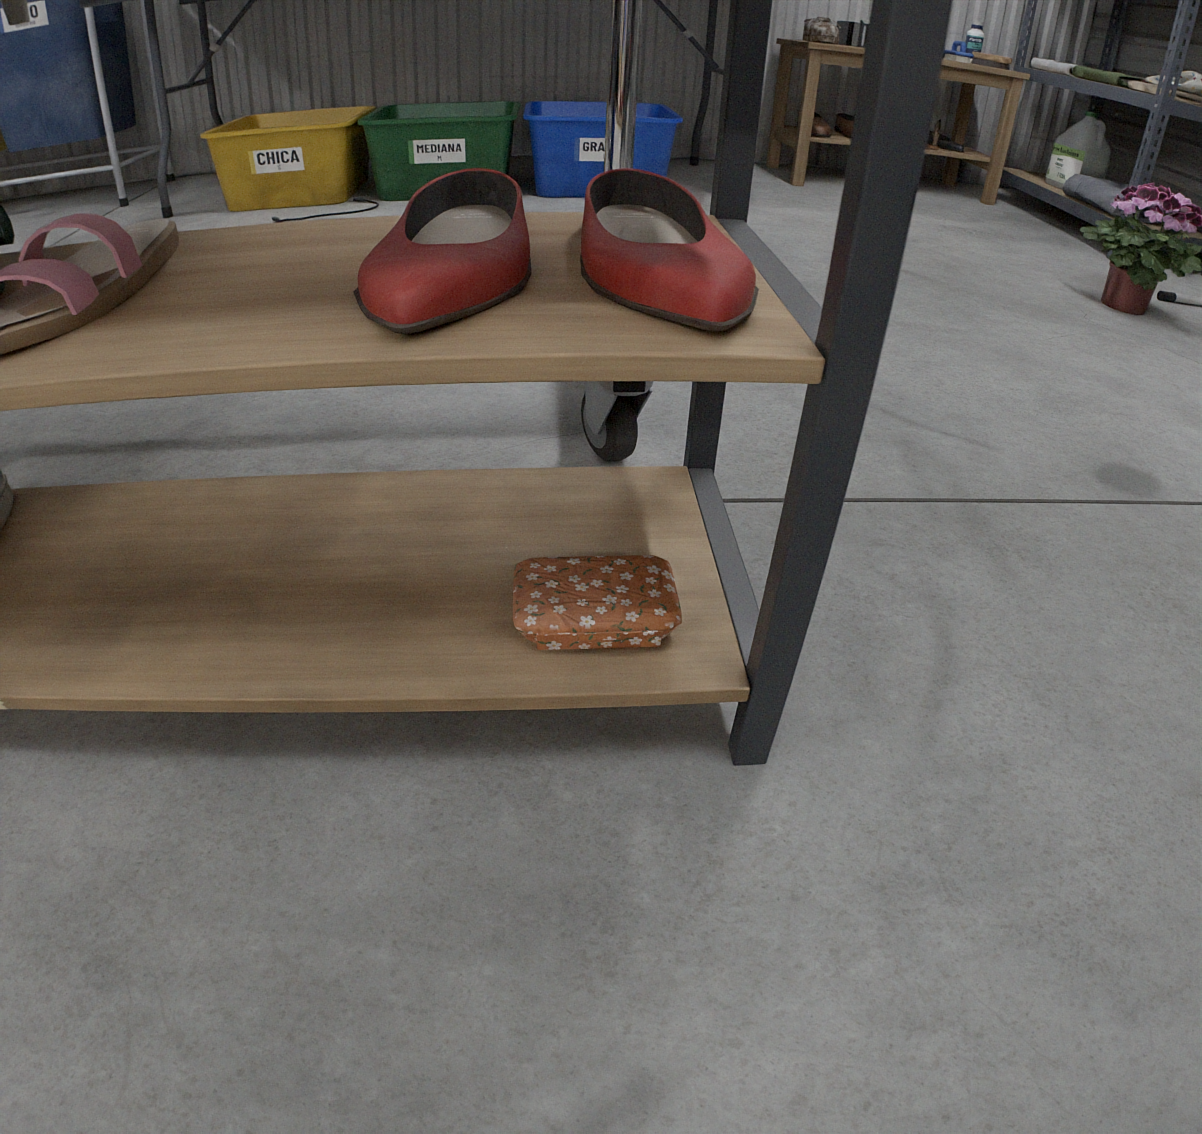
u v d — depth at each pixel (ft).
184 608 1.910
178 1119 1.213
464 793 1.909
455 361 1.191
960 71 6.939
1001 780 1.991
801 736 2.099
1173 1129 1.237
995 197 7.921
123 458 3.055
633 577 1.939
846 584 2.606
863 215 1.073
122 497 2.285
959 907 1.696
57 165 7.694
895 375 3.944
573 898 1.700
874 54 0.935
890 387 3.823
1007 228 7.085
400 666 1.801
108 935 1.506
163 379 1.149
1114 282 5.188
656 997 1.520
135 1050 1.310
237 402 3.452
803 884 1.747
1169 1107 1.277
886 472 3.177
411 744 2.017
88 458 3.052
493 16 7.278
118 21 6.292
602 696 1.773
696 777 1.983
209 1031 1.370
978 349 4.338
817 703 2.194
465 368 1.202
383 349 1.203
